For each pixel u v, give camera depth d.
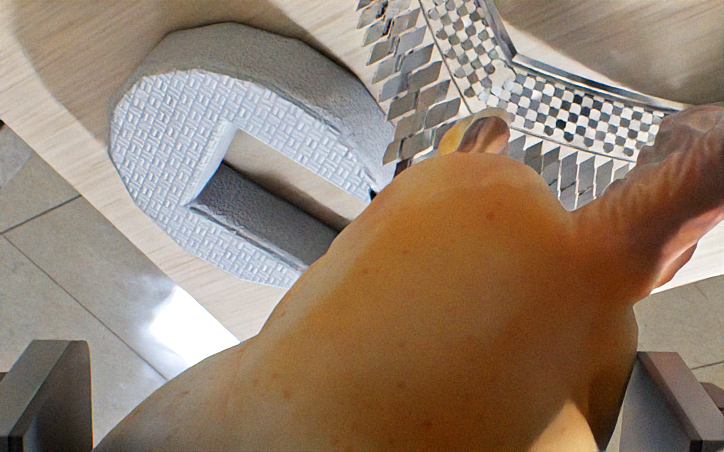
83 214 1.807
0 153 0.492
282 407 0.157
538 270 0.167
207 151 0.373
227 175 0.406
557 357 0.167
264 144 0.399
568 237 0.171
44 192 1.794
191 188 0.388
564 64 0.345
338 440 0.156
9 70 0.405
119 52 0.386
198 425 0.164
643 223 0.175
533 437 0.164
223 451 0.160
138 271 1.873
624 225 0.174
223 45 0.354
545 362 0.165
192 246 0.408
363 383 0.156
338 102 0.357
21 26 0.389
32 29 0.389
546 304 0.166
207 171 0.384
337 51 0.363
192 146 0.373
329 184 0.405
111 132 0.379
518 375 0.163
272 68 0.350
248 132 0.363
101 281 1.916
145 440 0.168
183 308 1.911
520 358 0.163
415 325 0.159
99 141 0.419
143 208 0.400
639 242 0.174
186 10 0.367
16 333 2.089
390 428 0.156
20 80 0.407
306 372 0.157
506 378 0.162
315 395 0.156
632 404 0.188
